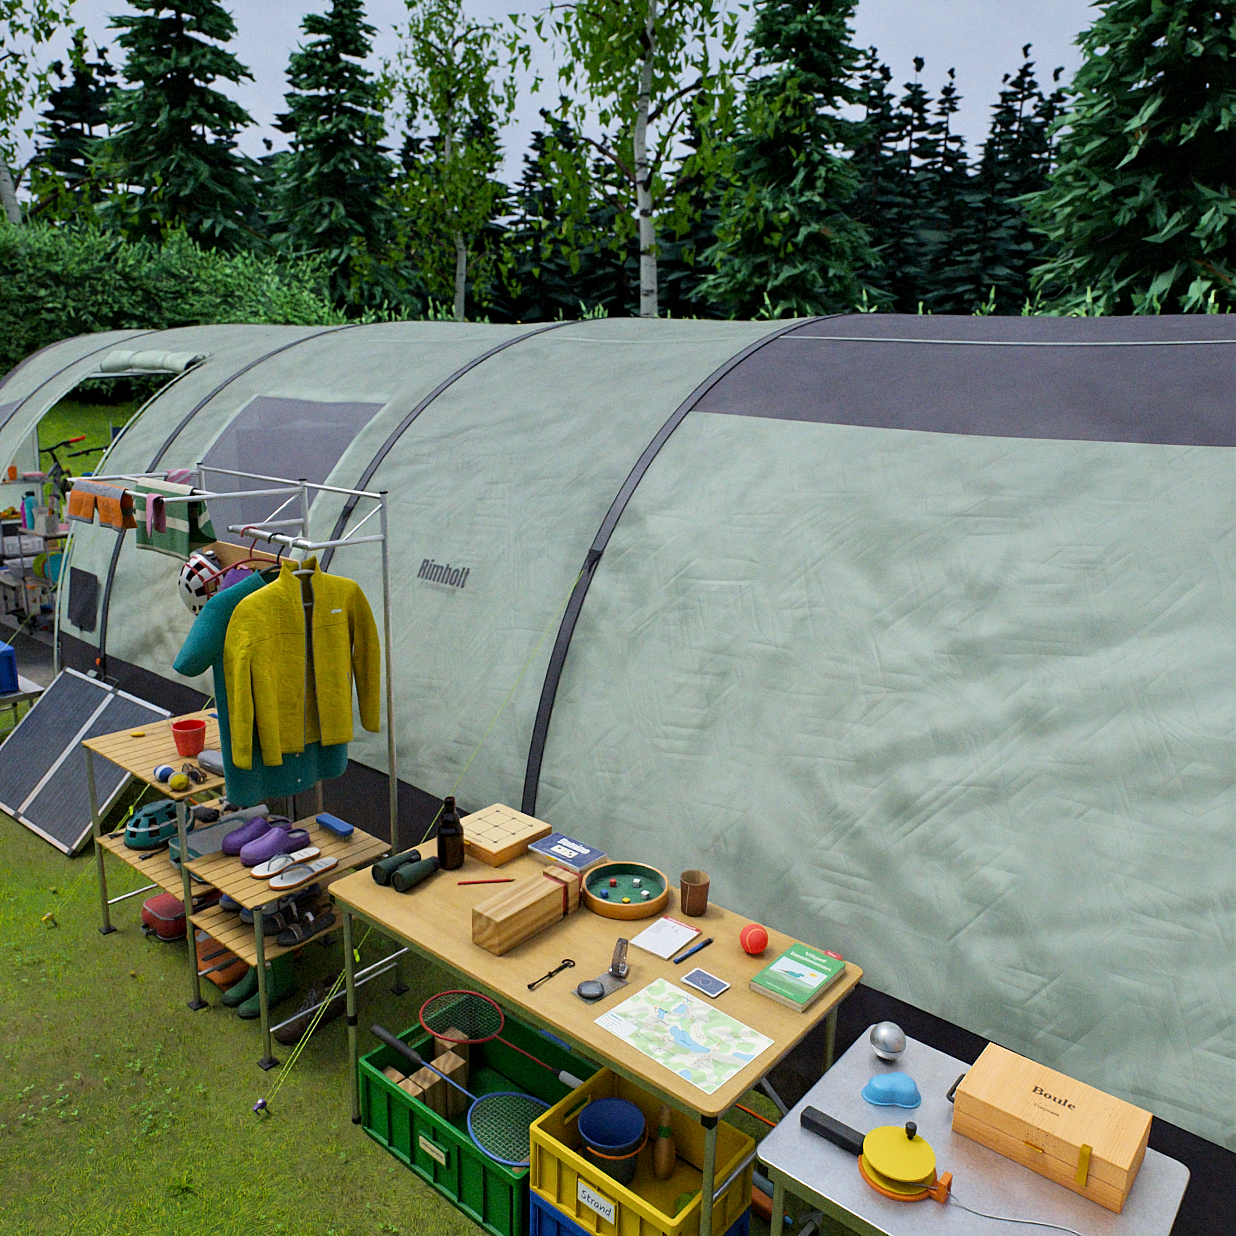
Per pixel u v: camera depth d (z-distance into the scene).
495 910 2.255
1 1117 2.663
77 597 5.500
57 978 3.262
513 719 3.385
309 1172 2.508
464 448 4.076
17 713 5.429
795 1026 2.021
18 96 18.041
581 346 4.527
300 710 2.822
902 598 2.720
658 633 3.102
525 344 4.702
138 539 3.222
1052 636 2.452
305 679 2.802
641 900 2.470
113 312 16.055
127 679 5.163
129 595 5.145
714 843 2.878
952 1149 1.815
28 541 8.325
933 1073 2.012
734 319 22.833
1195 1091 2.093
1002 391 3.079
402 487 4.117
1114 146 12.302
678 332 4.486
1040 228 13.315
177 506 3.033
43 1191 2.431
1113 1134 1.736
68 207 17.421
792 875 2.727
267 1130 2.641
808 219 20.862
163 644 4.931
